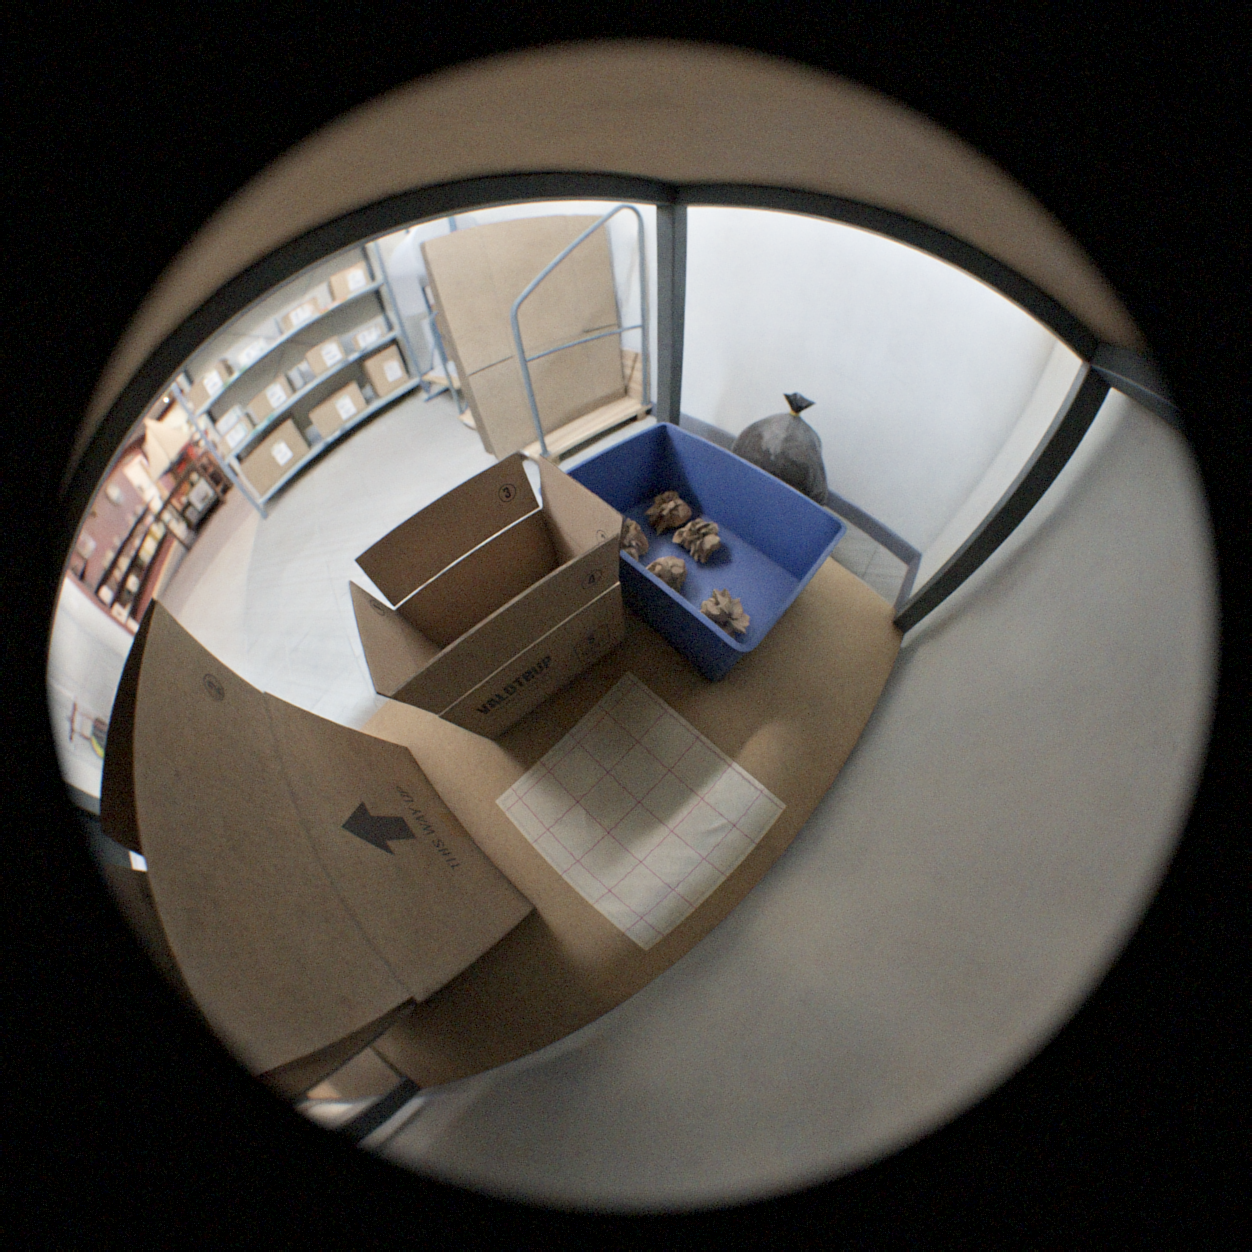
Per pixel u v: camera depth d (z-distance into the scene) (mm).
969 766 202
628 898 371
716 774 453
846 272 394
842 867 282
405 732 489
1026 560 239
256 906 55
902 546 846
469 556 460
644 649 553
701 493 653
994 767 165
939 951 85
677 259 336
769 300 602
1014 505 236
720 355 861
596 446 1170
